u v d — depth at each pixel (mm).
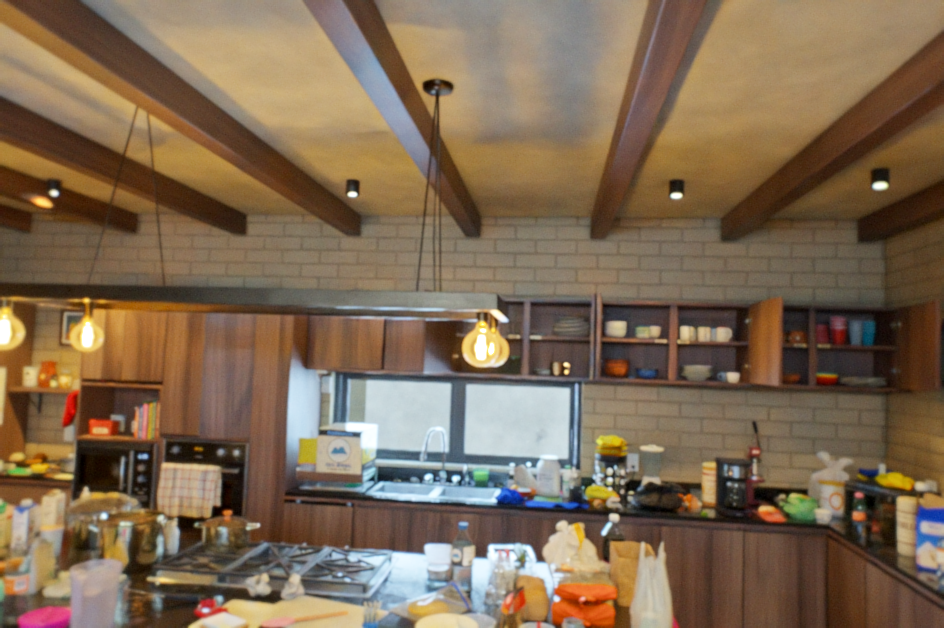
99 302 3029
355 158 3638
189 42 2332
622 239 4863
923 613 2947
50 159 3287
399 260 5052
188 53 2419
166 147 3557
